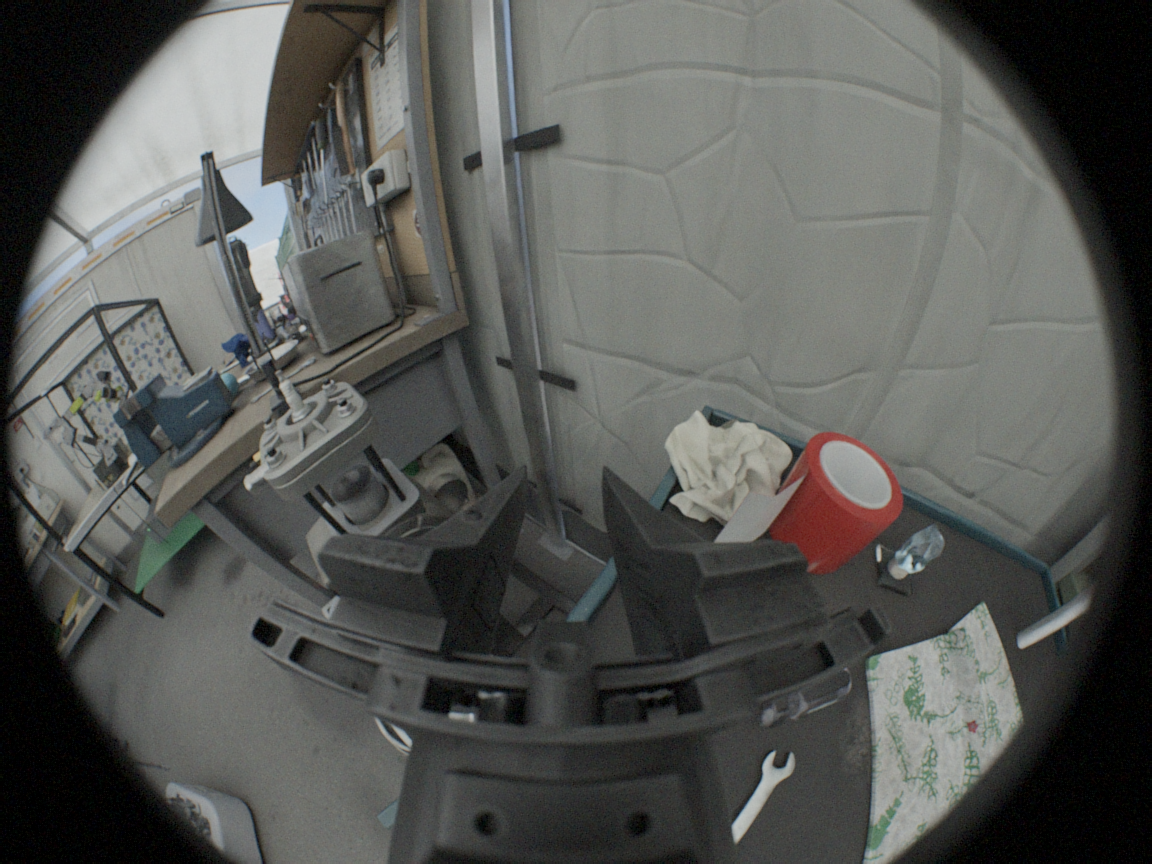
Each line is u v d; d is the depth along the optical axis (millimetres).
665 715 120
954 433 196
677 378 434
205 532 942
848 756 64
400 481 295
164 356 744
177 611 502
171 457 211
